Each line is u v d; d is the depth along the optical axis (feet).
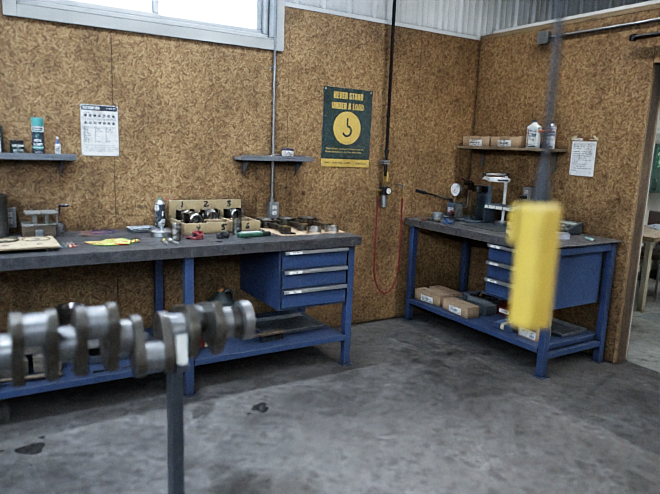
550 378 12.601
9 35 10.560
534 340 13.000
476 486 8.444
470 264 17.410
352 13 14.298
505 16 16.990
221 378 11.937
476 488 8.394
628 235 13.115
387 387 11.804
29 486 8.037
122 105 11.782
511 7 17.060
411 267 16.161
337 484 8.369
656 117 12.826
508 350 14.275
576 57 13.973
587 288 13.244
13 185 10.993
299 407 10.759
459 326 16.065
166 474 8.449
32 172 11.125
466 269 17.323
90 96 11.440
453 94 16.368
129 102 11.843
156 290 12.523
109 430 9.652
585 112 13.853
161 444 9.273
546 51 14.686
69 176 11.480
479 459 9.186
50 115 11.125
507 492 8.325
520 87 15.448
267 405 10.791
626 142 13.027
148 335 11.894
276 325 13.229
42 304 11.609
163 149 12.362
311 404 10.901
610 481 8.706
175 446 6.418
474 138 16.143
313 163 14.352
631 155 12.946
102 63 11.455
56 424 9.792
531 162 15.282
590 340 14.096
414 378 12.318
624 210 13.161
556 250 3.103
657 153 21.325
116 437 9.436
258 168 13.595
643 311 18.292
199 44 12.395
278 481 8.381
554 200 14.741
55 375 5.529
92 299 12.103
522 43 15.309
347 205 15.095
